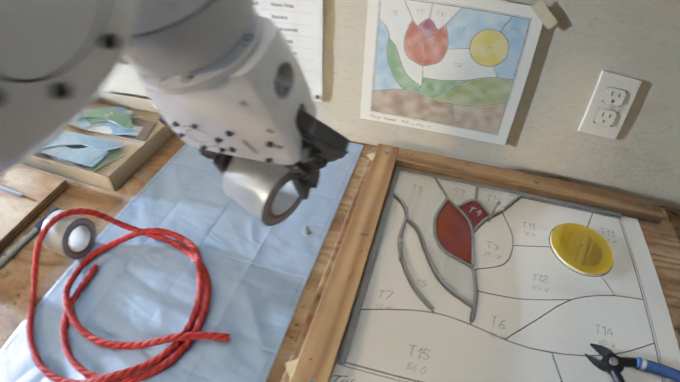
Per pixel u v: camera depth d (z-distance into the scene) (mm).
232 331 456
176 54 167
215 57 179
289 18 646
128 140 752
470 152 714
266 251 553
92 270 501
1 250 520
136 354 423
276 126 229
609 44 521
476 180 644
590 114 594
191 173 680
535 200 621
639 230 571
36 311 452
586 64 551
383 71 660
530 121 640
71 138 734
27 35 58
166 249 548
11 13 54
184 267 525
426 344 431
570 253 530
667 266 512
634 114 571
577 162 658
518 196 620
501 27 556
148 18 148
